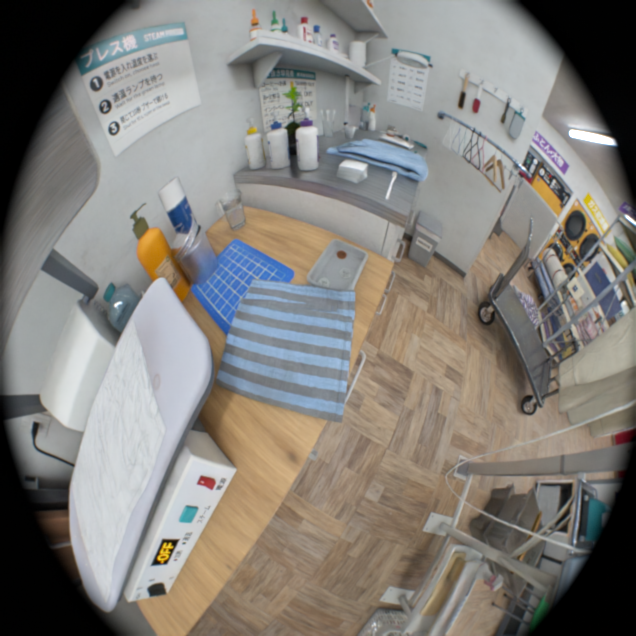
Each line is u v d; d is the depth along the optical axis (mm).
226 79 210
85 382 96
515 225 1326
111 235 167
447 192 1006
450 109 517
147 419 111
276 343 287
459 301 1265
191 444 151
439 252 1440
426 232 1172
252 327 297
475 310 1224
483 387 915
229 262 380
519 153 334
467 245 1168
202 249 309
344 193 343
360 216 364
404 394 964
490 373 953
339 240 374
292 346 285
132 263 258
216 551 123
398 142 672
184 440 131
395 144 685
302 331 296
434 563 359
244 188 482
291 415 242
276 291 332
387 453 820
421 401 935
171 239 363
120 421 99
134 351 146
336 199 366
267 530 612
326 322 303
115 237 180
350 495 725
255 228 442
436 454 775
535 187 1049
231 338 286
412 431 861
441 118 610
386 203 313
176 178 224
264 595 360
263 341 289
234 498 178
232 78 220
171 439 109
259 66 230
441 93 469
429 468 743
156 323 167
